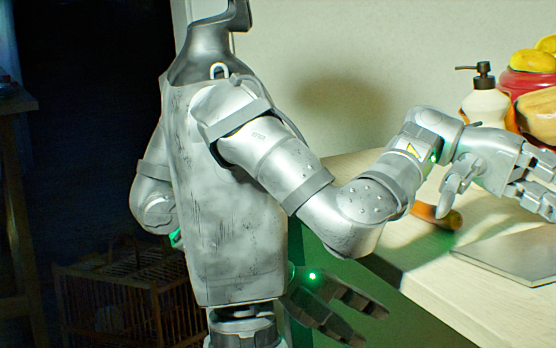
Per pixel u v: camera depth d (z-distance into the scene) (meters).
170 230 2.055
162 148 2.016
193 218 1.808
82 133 7.365
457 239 1.843
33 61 9.937
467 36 2.477
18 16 10.329
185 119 1.775
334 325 2.148
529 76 2.223
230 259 1.824
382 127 2.463
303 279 2.156
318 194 1.656
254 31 2.364
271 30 2.372
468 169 1.754
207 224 1.807
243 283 1.854
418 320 2.553
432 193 2.069
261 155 1.680
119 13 9.029
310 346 2.361
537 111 2.102
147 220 2.038
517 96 2.219
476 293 1.636
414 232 1.892
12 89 4.035
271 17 2.368
